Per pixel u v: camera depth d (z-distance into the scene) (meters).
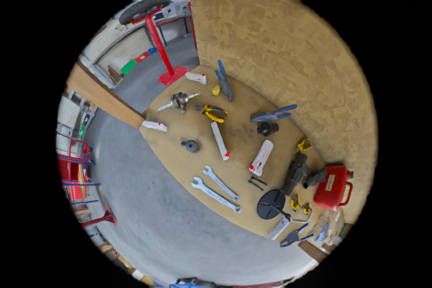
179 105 0.362
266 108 0.386
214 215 0.448
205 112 0.360
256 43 0.193
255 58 0.259
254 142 0.344
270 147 0.320
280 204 0.261
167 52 1.010
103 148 0.554
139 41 0.754
